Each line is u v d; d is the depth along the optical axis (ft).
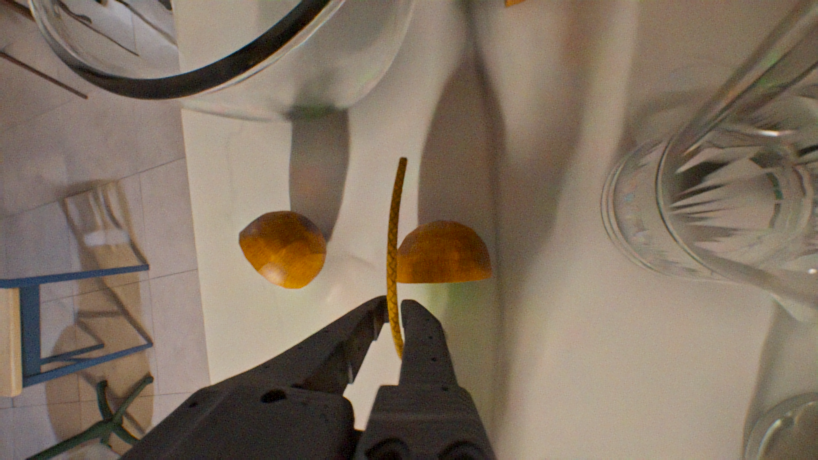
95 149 5.221
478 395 0.574
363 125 0.669
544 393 0.544
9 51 6.056
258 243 0.512
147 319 4.695
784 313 0.463
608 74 0.545
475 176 0.598
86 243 5.152
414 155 0.634
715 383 0.481
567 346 0.539
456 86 0.618
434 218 0.615
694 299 0.494
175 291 4.576
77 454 0.194
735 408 0.472
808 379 0.452
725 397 0.476
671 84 0.519
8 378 3.196
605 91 0.545
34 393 5.292
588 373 0.528
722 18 0.505
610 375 0.519
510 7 0.598
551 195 0.559
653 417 0.500
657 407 0.499
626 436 0.508
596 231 0.537
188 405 0.179
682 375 0.492
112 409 4.784
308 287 0.683
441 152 0.619
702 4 0.513
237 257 0.739
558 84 0.567
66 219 5.319
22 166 5.736
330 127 0.690
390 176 0.645
